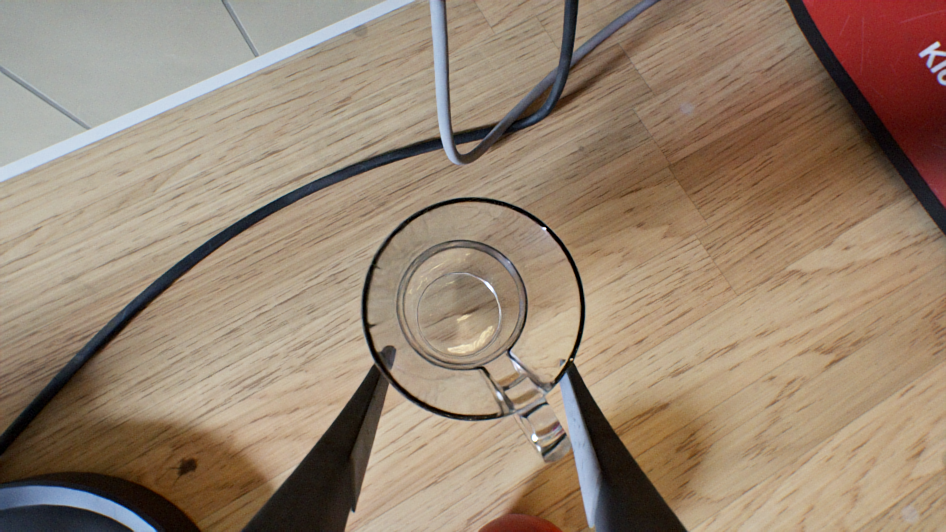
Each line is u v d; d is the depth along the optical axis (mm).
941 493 259
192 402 254
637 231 285
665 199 290
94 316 261
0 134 253
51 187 276
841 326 277
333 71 299
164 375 256
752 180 295
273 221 277
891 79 274
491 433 256
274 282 269
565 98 302
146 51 252
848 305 280
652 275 279
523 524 212
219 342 261
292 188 282
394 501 247
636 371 267
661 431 260
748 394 266
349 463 137
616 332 271
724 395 266
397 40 306
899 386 271
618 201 288
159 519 224
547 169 291
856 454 262
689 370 268
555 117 299
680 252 283
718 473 257
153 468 246
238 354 260
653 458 257
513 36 310
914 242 290
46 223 271
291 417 254
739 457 259
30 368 254
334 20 298
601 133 298
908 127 276
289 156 286
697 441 260
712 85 308
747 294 279
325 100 295
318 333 264
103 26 230
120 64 251
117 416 251
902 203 295
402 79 300
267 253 273
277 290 268
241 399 255
